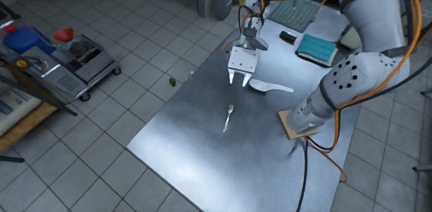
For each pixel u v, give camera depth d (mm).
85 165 1369
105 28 2131
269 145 561
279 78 691
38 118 1321
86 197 1265
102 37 2056
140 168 1364
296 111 518
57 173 1338
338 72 343
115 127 1523
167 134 574
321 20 867
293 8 899
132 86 1731
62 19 2199
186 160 535
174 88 1727
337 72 346
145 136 570
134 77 1784
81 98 1569
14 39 1427
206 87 665
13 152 1409
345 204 1267
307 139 533
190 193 492
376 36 323
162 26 2166
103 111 1595
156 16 2254
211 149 552
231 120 601
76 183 1307
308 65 725
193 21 2221
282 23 848
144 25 2168
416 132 1542
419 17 255
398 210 1254
